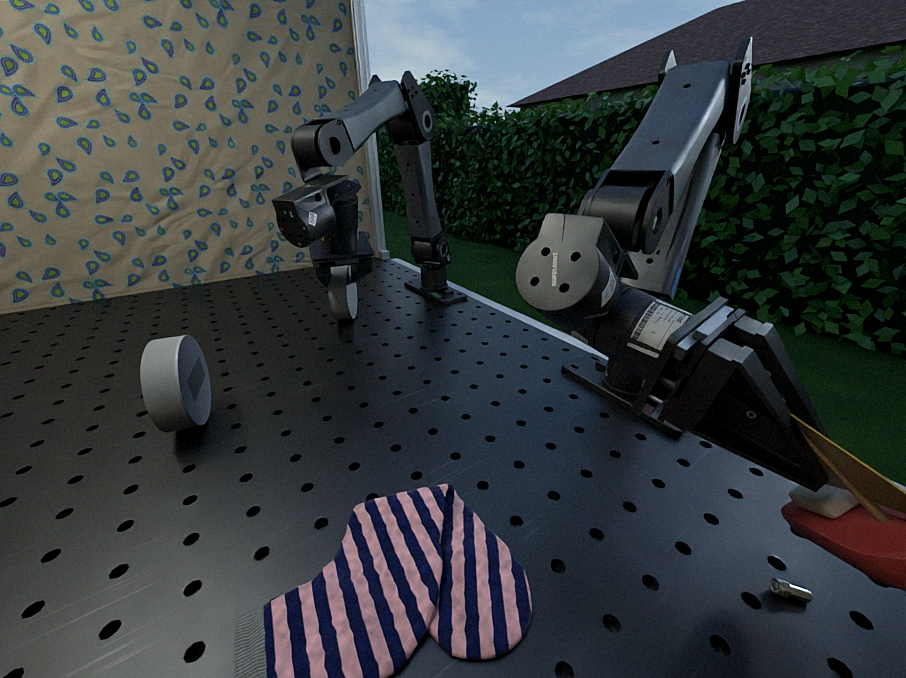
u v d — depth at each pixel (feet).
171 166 2.990
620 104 13.064
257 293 3.103
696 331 0.828
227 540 1.092
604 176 1.124
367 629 0.861
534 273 0.872
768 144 8.757
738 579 0.979
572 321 0.890
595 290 0.804
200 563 1.030
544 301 0.841
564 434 1.495
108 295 3.032
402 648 0.831
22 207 2.618
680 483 1.267
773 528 1.111
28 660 0.833
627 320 0.949
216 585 0.977
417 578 0.950
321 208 1.781
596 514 1.160
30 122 2.514
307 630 0.864
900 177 7.326
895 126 7.349
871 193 7.822
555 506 1.188
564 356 2.079
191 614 0.915
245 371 1.962
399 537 1.044
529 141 15.404
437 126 20.574
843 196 8.277
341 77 3.452
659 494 1.227
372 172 3.798
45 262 2.770
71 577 0.999
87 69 2.578
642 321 0.930
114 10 2.559
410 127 2.329
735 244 10.155
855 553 0.706
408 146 2.409
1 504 1.220
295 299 2.962
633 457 1.378
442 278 2.981
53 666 0.823
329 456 1.396
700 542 1.073
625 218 1.032
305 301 2.918
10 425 1.577
